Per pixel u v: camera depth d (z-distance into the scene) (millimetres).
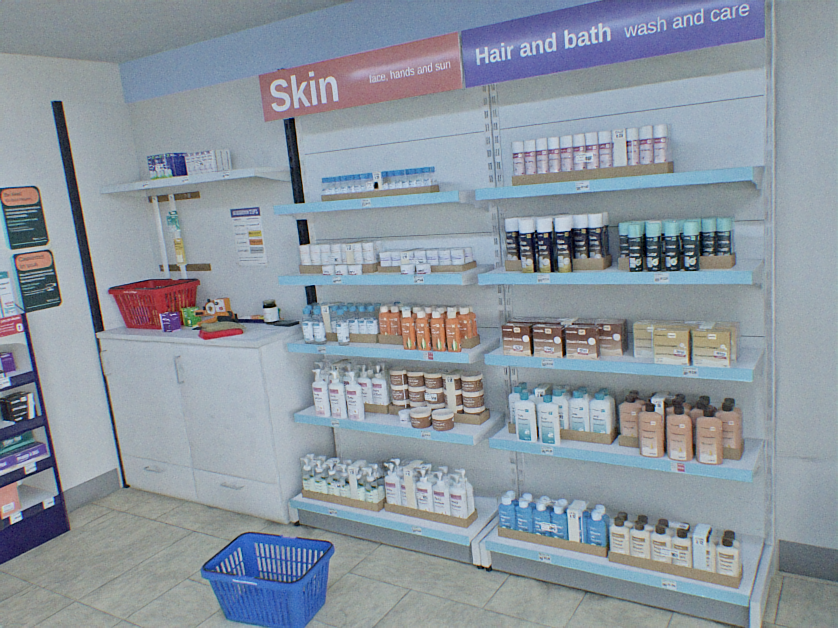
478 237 2942
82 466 3805
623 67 2500
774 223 2359
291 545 2774
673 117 2449
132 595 2894
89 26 3076
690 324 2397
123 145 3924
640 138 2318
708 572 2344
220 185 3703
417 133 2987
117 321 3917
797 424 2499
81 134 3714
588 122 2605
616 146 2356
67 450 3731
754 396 2506
